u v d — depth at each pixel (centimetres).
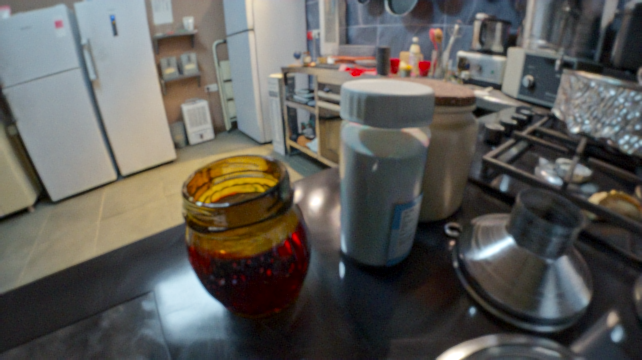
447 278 19.0
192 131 294.5
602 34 62.1
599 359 11.0
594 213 20.5
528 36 80.7
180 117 301.7
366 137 17.1
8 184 158.5
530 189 18.1
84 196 205.2
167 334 15.1
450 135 20.6
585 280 14.6
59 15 138.4
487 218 21.9
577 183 29.4
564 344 12.6
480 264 17.7
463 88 23.7
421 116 14.2
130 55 189.5
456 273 19.4
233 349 14.6
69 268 19.4
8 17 114.8
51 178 181.6
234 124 351.1
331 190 31.1
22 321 13.7
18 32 123.8
